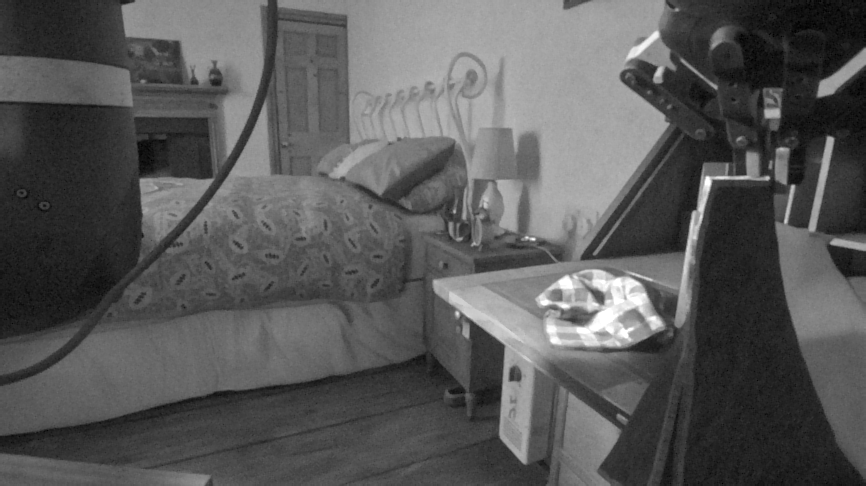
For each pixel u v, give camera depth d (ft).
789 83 0.557
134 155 1.165
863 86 0.581
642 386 1.267
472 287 2.132
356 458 4.412
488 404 5.373
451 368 5.209
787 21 0.515
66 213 0.990
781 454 0.806
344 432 4.811
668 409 0.778
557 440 2.997
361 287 5.627
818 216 2.216
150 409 5.118
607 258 2.697
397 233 5.799
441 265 5.039
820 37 0.487
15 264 0.918
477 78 5.907
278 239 5.125
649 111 3.842
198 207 1.080
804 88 0.552
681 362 0.790
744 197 0.729
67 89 0.963
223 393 5.498
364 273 5.602
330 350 5.778
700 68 0.625
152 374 4.993
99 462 4.227
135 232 1.180
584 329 1.619
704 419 0.783
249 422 4.941
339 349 5.803
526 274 2.351
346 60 13.035
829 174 2.171
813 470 0.808
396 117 9.692
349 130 13.579
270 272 5.083
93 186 1.037
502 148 5.156
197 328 5.094
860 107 0.549
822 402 0.910
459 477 4.175
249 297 5.052
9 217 0.913
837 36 0.499
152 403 5.059
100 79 1.019
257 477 4.121
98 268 1.069
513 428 4.032
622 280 1.755
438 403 5.383
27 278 0.941
